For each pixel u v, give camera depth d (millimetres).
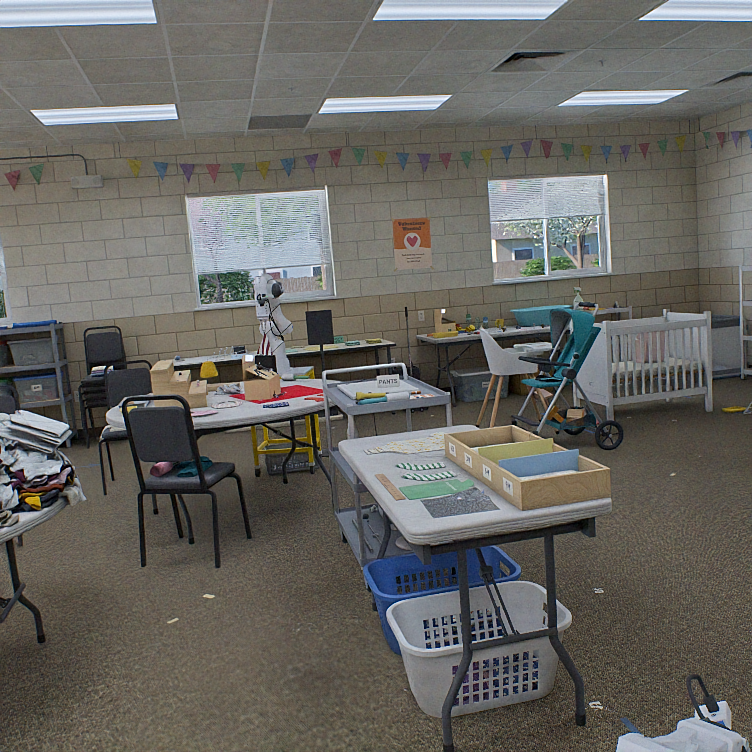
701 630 2722
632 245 8711
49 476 2545
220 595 3409
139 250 7534
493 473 2216
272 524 4376
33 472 2514
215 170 7559
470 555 3055
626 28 5002
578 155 8437
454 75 5900
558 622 2440
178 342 7725
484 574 2298
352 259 8016
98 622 3216
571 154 8415
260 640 2940
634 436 5789
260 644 2907
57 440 2574
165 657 2858
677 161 8713
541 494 2030
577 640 2734
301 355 7240
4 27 4025
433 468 2539
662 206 8738
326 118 7107
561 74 6124
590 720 2243
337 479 5256
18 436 2577
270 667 2723
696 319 6486
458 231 8234
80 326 7496
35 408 7493
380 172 7971
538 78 6198
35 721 2472
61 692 2650
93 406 7108
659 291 8858
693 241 8880
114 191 7417
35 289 7362
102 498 5246
